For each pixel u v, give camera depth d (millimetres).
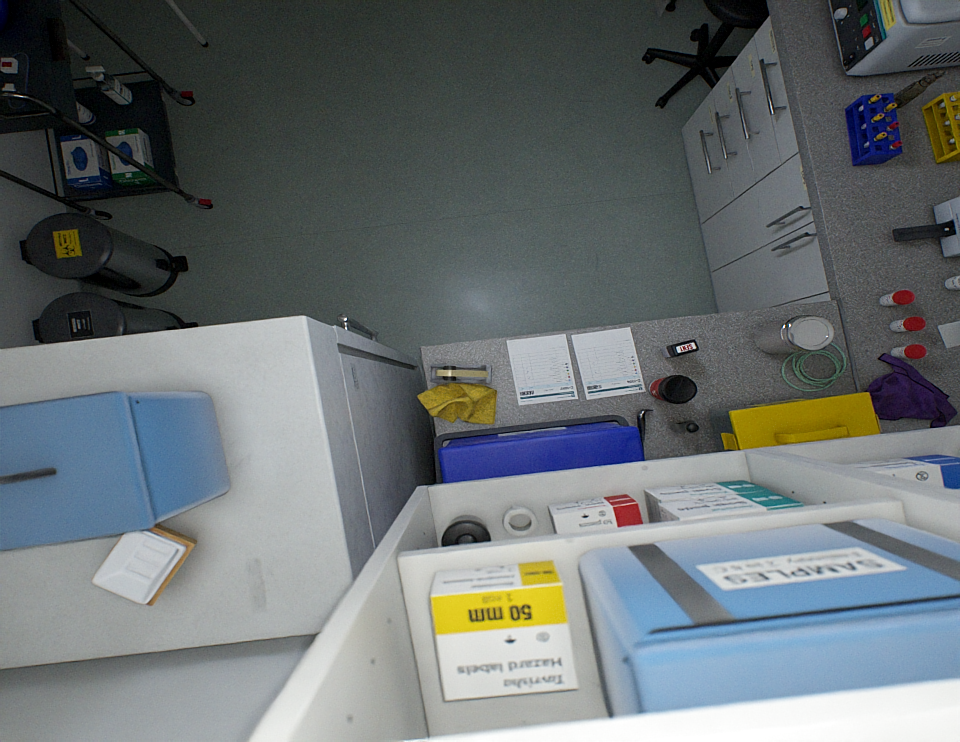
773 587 373
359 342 1128
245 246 2270
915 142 1356
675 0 2248
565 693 498
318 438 785
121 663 807
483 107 2289
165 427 655
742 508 651
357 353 1144
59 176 2160
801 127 1368
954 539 453
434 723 497
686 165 2278
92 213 2188
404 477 1353
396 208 2275
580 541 503
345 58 2298
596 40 2299
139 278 2071
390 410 1336
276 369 789
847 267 1345
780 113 1503
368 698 347
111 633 776
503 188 2277
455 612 442
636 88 2291
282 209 2276
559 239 2268
